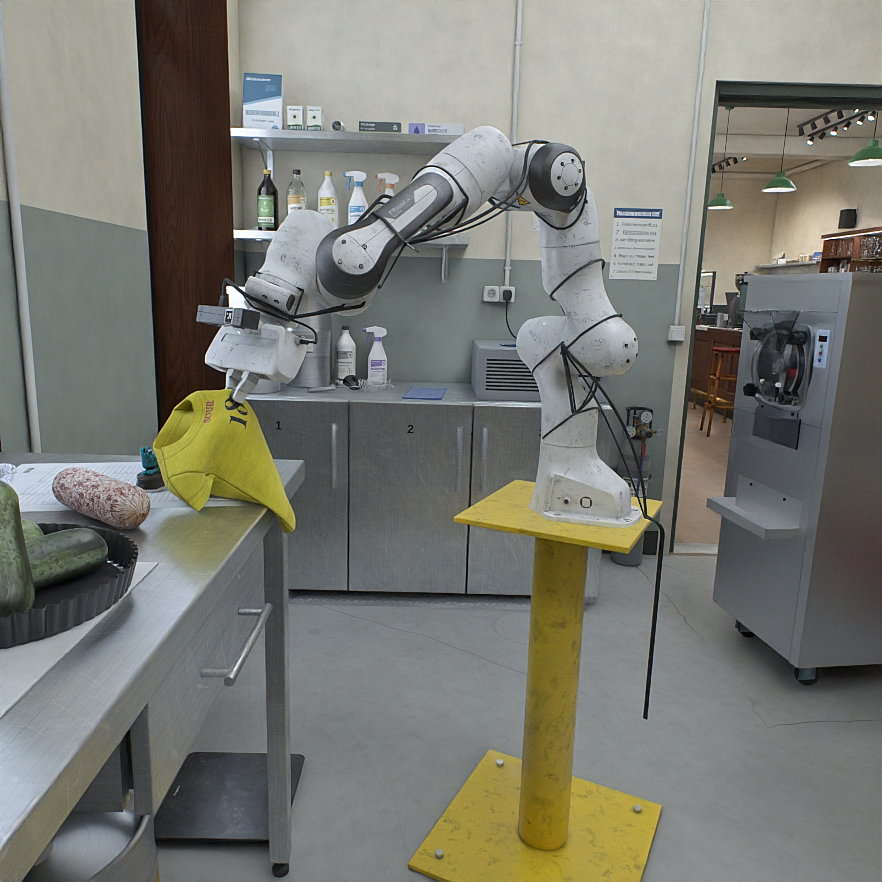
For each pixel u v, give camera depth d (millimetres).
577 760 1920
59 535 776
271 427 2694
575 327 1341
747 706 2200
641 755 1950
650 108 3067
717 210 11755
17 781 478
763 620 2391
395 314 3236
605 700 2209
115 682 598
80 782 517
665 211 3151
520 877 1516
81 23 1699
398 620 2702
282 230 1119
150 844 1128
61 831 1150
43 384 1571
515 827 1656
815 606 2186
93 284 1787
